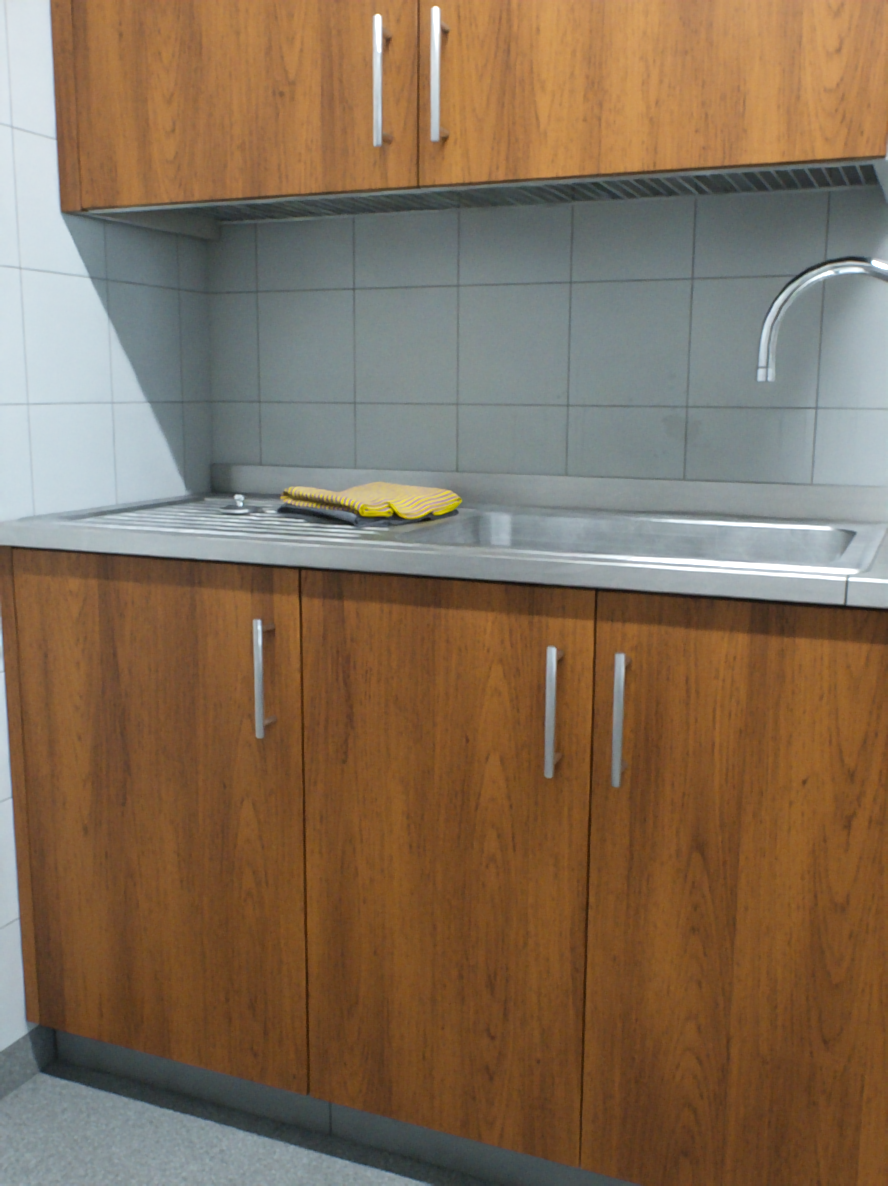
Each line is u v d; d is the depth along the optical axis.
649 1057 1.462
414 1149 1.701
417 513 1.796
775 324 1.572
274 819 1.623
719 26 1.401
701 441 1.884
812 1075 1.384
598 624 1.396
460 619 1.464
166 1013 1.756
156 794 1.696
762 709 1.337
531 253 1.941
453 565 1.438
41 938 1.830
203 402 2.200
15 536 1.698
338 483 2.133
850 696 1.297
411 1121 1.616
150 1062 1.872
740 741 1.352
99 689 1.705
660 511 1.913
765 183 1.704
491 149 1.532
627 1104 1.484
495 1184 1.654
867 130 1.358
